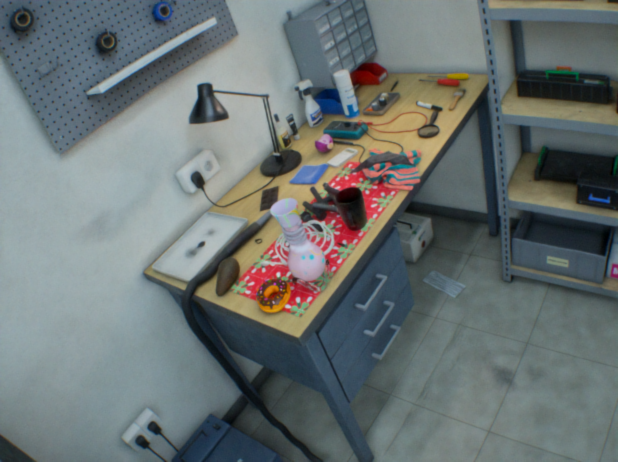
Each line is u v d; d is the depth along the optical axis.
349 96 1.909
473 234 2.520
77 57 1.210
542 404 1.670
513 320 2.019
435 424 1.766
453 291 2.259
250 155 1.866
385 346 1.598
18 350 1.243
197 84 1.598
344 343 1.375
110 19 1.260
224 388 1.986
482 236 2.487
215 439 1.751
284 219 1.117
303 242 1.185
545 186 1.876
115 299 1.497
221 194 1.786
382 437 1.795
